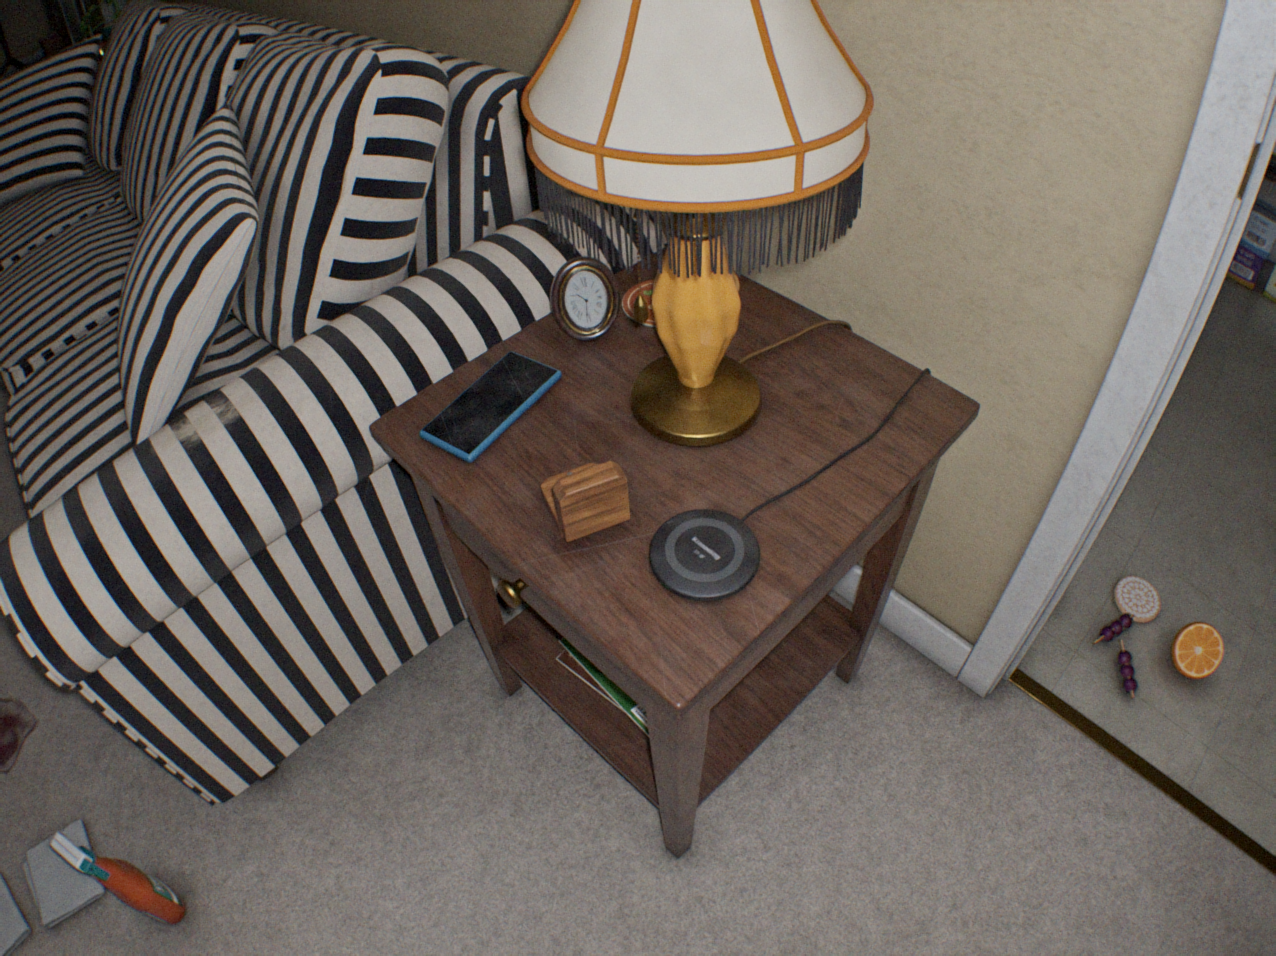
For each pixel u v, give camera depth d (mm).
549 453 789
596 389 848
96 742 1187
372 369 882
